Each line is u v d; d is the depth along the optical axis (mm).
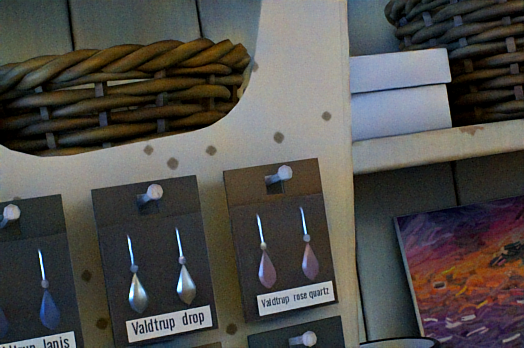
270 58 456
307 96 463
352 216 469
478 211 813
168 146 433
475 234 807
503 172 829
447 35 640
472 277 795
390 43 801
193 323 412
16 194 404
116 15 732
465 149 591
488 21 618
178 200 419
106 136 529
